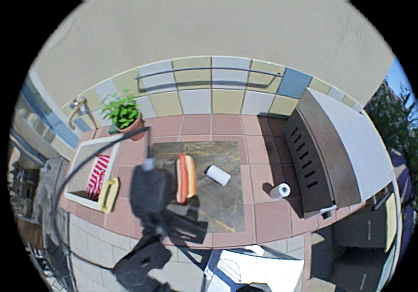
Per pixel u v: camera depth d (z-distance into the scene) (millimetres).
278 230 373
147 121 594
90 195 513
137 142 531
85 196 536
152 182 117
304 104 358
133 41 227
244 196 432
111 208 383
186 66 368
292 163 496
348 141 216
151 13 148
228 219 393
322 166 300
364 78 206
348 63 203
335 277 594
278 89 453
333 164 252
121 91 409
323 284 666
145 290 71
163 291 84
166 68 363
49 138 526
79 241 817
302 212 398
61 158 826
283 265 415
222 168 477
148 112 564
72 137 865
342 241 778
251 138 548
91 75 272
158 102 515
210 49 317
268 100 518
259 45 289
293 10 120
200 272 922
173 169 471
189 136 545
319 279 731
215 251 915
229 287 377
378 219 349
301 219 385
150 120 597
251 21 206
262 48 299
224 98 522
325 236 1018
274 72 378
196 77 418
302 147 405
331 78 323
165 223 156
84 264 657
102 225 343
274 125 595
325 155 285
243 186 448
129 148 515
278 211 405
